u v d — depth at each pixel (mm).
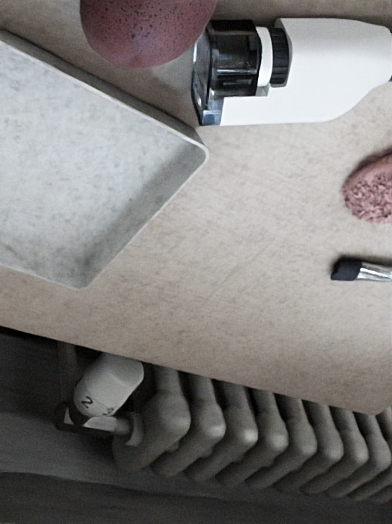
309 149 460
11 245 465
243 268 536
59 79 385
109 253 473
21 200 444
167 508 812
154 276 524
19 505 702
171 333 580
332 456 828
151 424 715
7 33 352
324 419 852
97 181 444
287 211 499
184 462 758
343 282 573
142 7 303
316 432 842
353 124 451
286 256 535
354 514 1002
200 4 311
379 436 896
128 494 792
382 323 629
